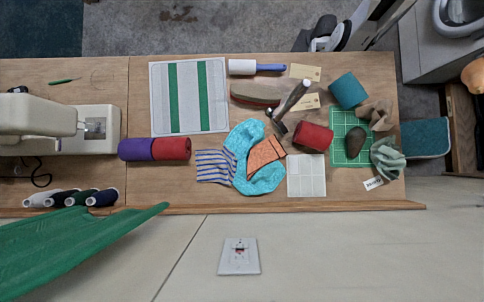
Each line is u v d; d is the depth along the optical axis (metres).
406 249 0.324
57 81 0.637
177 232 0.419
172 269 0.281
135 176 0.626
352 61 0.654
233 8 1.515
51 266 0.192
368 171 0.626
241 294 0.225
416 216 0.494
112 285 0.246
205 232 0.416
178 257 0.312
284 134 0.610
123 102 0.644
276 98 0.575
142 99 0.644
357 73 0.651
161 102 0.639
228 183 0.587
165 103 0.639
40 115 0.391
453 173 1.335
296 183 0.623
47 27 1.505
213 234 0.404
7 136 0.534
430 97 1.461
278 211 0.549
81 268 0.286
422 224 0.437
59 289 0.240
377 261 0.289
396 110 0.641
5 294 0.155
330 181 0.624
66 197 0.564
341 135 0.632
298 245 0.346
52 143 0.574
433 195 0.740
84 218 0.354
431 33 1.220
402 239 0.362
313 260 0.295
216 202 0.619
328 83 0.648
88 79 0.650
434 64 1.205
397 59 1.483
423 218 0.478
